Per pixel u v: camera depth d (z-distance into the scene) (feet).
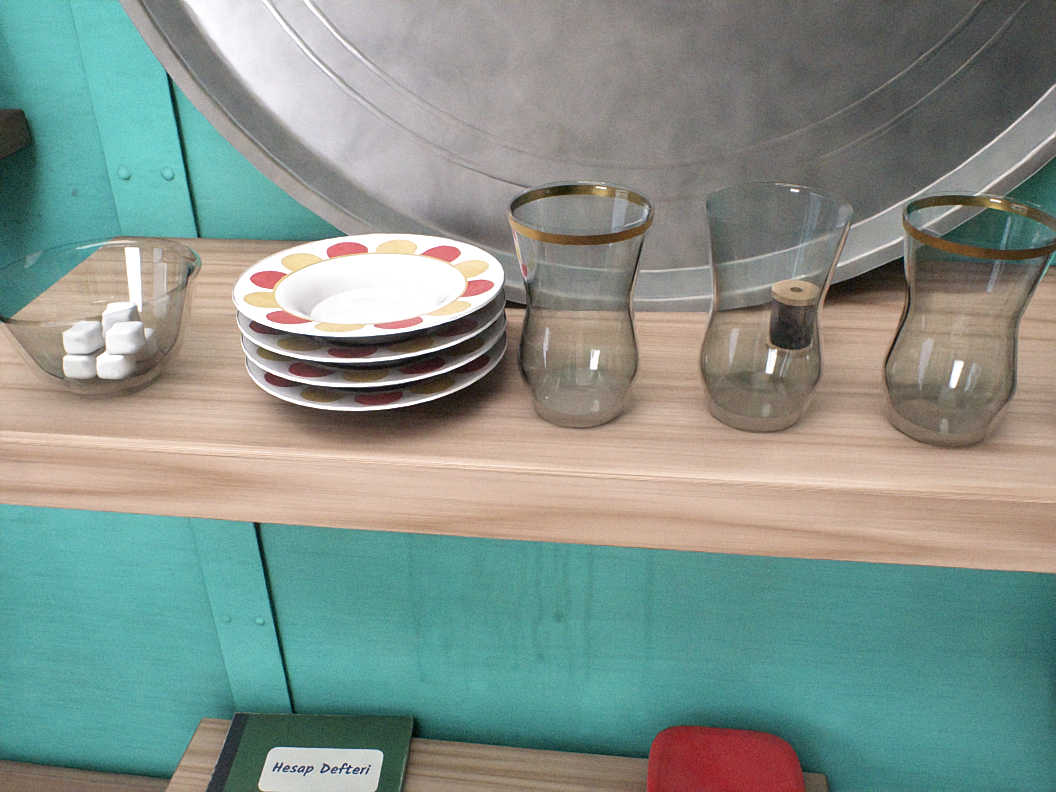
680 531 1.207
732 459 1.273
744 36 1.559
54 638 2.691
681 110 1.605
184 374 1.495
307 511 1.266
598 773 2.494
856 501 1.153
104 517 2.437
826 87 1.578
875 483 1.155
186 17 1.596
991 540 1.157
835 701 2.437
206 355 1.547
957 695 2.376
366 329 1.236
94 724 2.860
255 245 1.944
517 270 1.680
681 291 1.654
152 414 1.396
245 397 1.432
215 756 2.557
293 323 1.255
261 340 1.288
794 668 2.400
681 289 1.658
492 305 1.381
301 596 2.485
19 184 1.997
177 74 1.565
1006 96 1.565
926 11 1.528
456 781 2.481
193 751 2.572
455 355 1.329
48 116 1.914
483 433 1.337
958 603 2.235
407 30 1.588
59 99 1.894
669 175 1.643
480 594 2.407
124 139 1.903
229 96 1.606
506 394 1.426
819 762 2.553
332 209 1.628
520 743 2.666
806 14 1.542
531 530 1.236
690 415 1.367
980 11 1.523
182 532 2.429
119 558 2.503
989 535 1.154
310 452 1.234
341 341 1.319
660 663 2.450
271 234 1.986
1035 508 1.127
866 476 1.234
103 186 1.978
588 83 1.600
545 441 1.318
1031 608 2.215
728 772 2.310
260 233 1.988
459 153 1.652
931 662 2.333
